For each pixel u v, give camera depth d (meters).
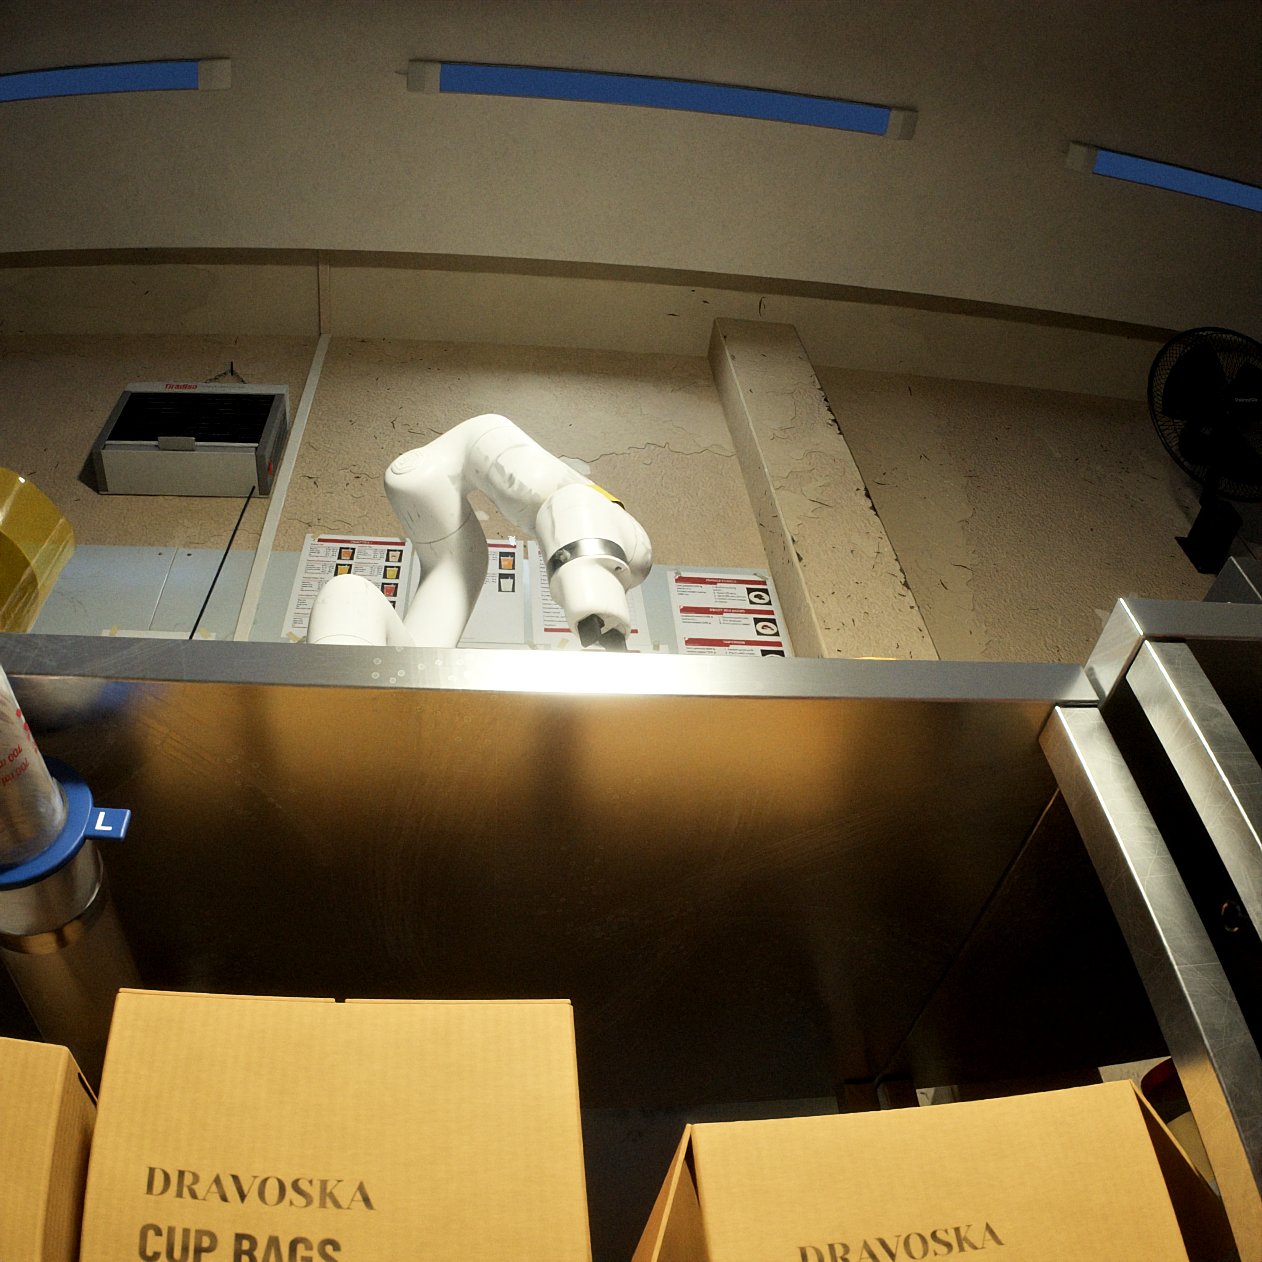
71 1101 0.554
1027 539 2.492
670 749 0.814
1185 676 0.759
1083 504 2.650
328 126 2.342
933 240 2.679
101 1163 0.495
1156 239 2.710
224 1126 0.527
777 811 0.876
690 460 2.551
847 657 1.909
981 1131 0.619
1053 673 0.848
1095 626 2.274
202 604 1.967
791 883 0.947
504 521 2.282
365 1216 0.502
